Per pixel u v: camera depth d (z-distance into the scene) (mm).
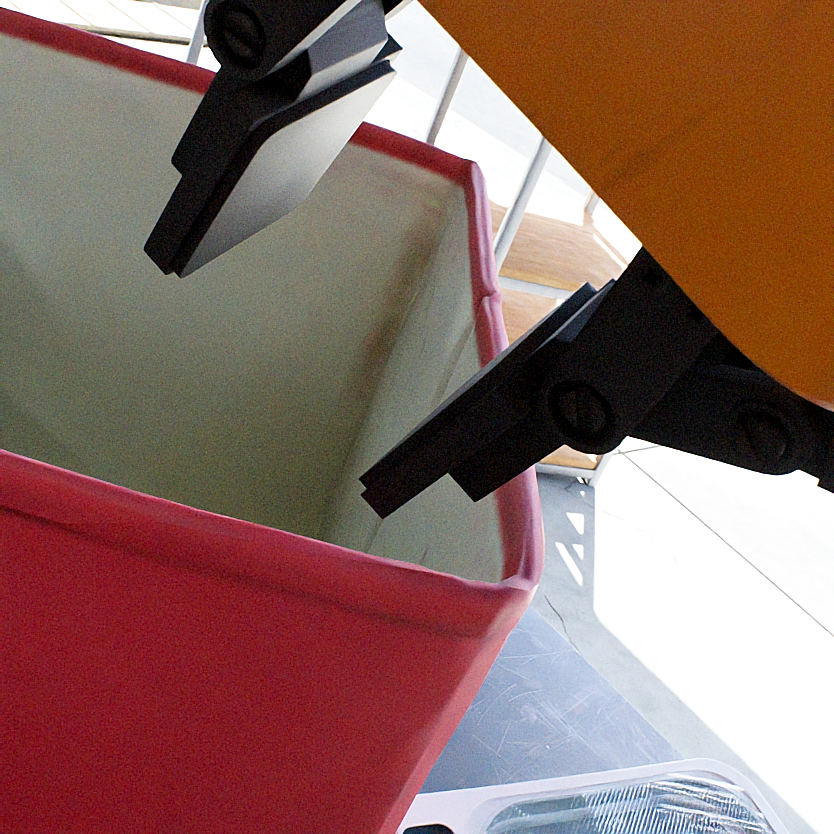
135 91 395
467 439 141
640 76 91
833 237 89
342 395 459
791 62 82
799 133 85
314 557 174
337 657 186
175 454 475
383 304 438
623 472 2544
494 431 137
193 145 154
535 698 599
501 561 207
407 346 401
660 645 2003
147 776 202
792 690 2023
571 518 2283
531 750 562
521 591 183
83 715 193
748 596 2265
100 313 440
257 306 440
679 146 93
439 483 275
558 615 1974
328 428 467
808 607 2314
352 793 205
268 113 134
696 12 84
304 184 171
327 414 464
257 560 173
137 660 186
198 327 443
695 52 86
